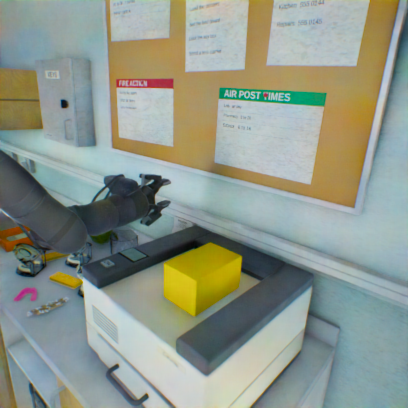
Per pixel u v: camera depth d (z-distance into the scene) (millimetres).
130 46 1071
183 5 893
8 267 1104
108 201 675
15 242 1213
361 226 725
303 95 730
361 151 678
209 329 531
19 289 989
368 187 697
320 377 778
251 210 915
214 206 1004
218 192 980
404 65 608
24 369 1114
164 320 590
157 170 1144
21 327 841
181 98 975
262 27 759
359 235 733
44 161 1678
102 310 673
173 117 1015
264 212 887
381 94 626
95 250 1252
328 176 735
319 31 678
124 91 1143
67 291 992
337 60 668
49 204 531
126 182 686
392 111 637
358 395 824
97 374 711
